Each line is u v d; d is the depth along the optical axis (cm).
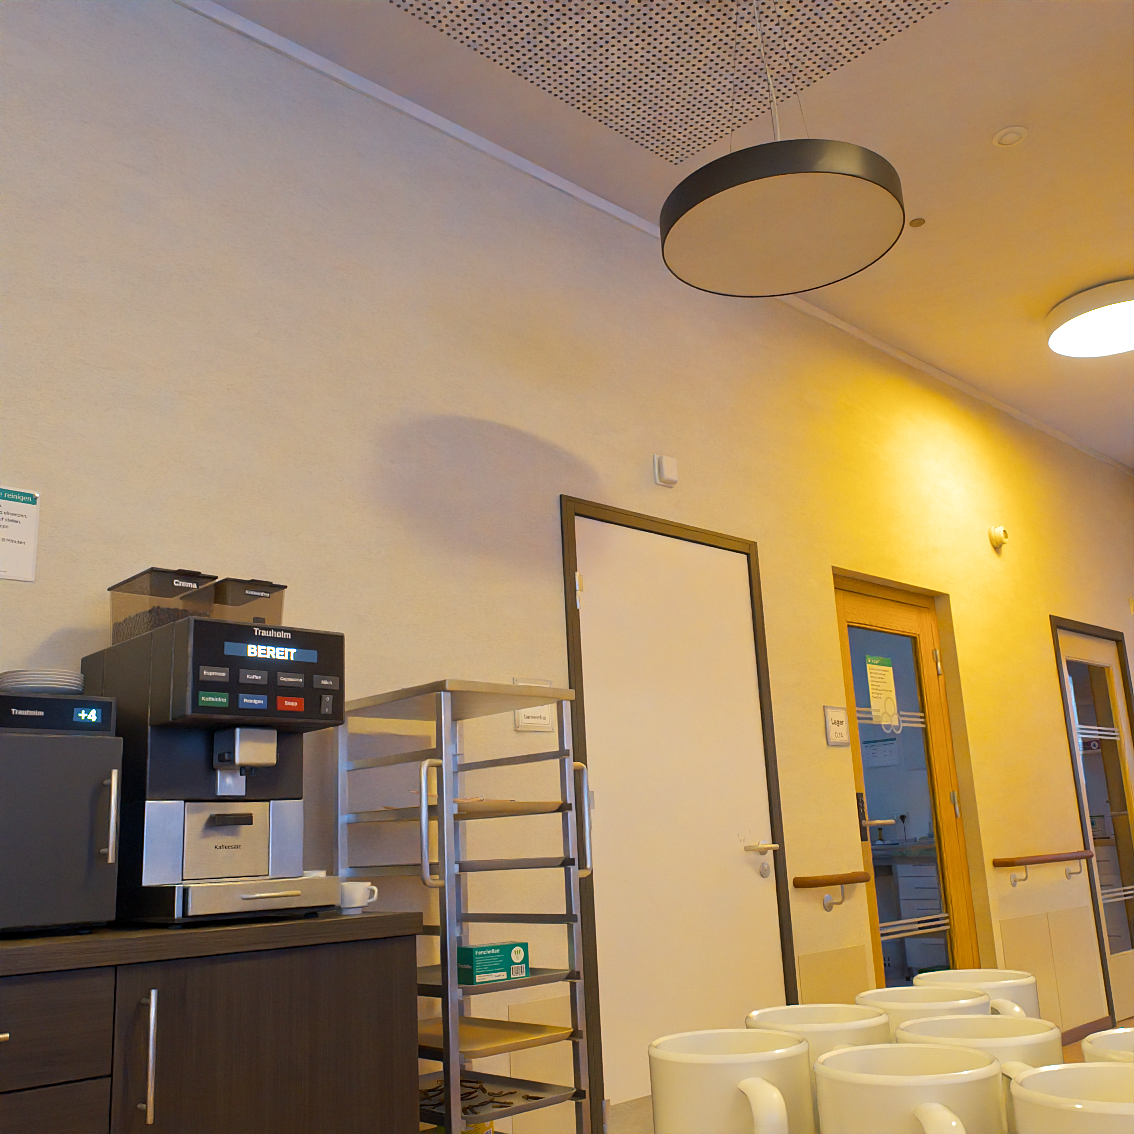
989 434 609.3
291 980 202.3
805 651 443.8
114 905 198.5
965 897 505.9
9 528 242.5
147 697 217.4
